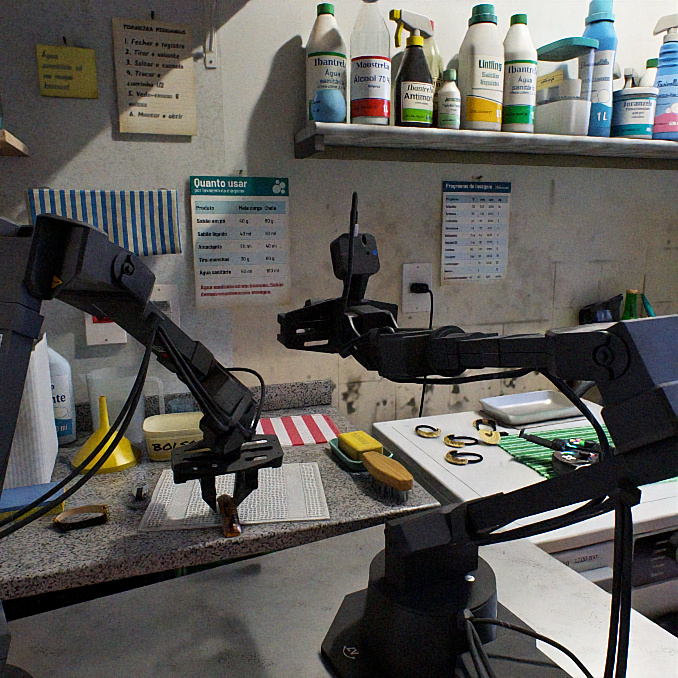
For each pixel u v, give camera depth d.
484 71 1.219
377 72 1.142
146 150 1.180
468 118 1.237
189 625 0.624
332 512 0.873
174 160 1.201
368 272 0.646
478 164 1.425
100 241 0.448
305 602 0.661
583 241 1.566
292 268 1.320
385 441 1.283
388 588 0.552
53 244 0.437
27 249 0.422
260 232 1.277
